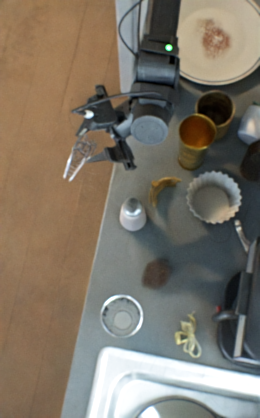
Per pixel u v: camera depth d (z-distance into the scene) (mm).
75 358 1287
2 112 2425
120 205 1373
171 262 1339
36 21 2529
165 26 1024
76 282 2248
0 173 2359
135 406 1448
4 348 2188
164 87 1027
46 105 2431
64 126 2408
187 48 1467
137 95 1033
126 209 1258
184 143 1374
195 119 1277
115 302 1245
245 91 1444
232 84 1449
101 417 1254
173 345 1293
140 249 1347
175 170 1394
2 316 2217
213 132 1268
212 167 1396
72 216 2313
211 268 1335
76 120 2414
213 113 1422
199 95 1442
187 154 1290
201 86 1448
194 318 1287
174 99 1044
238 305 997
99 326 1304
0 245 2285
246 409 1445
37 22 2528
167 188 1383
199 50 1466
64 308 2223
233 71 1442
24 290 2241
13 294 2238
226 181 1342
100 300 1319
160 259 1341
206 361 1284
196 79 1428
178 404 1431
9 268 2263
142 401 1451
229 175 1390
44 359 2177
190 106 1435
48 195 2335
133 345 1294
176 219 1364
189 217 1365
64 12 2540
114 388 1309
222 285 1326
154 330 1302
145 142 1049
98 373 1275
